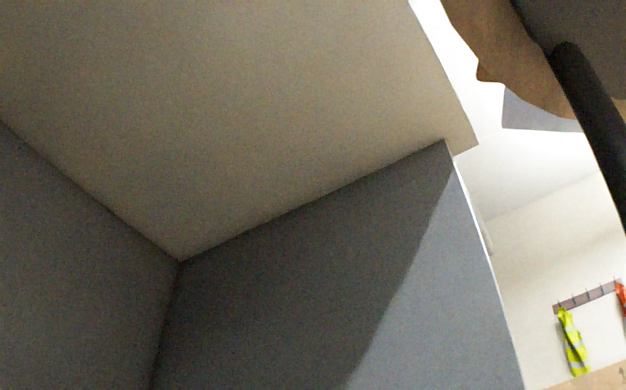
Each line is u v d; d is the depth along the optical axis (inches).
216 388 20.69
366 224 22.19
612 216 135.65
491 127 137.46
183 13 17.84
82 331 21.58
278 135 22.85
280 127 22.47
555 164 148.40
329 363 17.86
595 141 6.49
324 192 25.88
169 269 30.06
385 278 19.16
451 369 14.44
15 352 17.44
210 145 23.36
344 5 17.64
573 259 136.62
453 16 8.61
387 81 20.38
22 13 17.14
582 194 149.66
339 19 18.13
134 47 18.97
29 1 16.75
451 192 20.04
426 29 113.70
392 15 17.91
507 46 8.77
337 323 19.09
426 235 19.32
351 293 19.78
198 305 26.37
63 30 18.04
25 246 20.52
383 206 22.29
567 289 131.42
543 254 145.87
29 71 19.54
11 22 17.41
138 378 23.44
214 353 22.56
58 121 21.99
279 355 19.82
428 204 20.46
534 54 8.86
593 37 7.81
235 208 26.99
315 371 18.00
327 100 21.24
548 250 145.49
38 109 21.33
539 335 127.93
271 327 21.38
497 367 13.42
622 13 7.30
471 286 16.21
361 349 17.40
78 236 24.13
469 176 153.80
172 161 24.20
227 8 17.74
